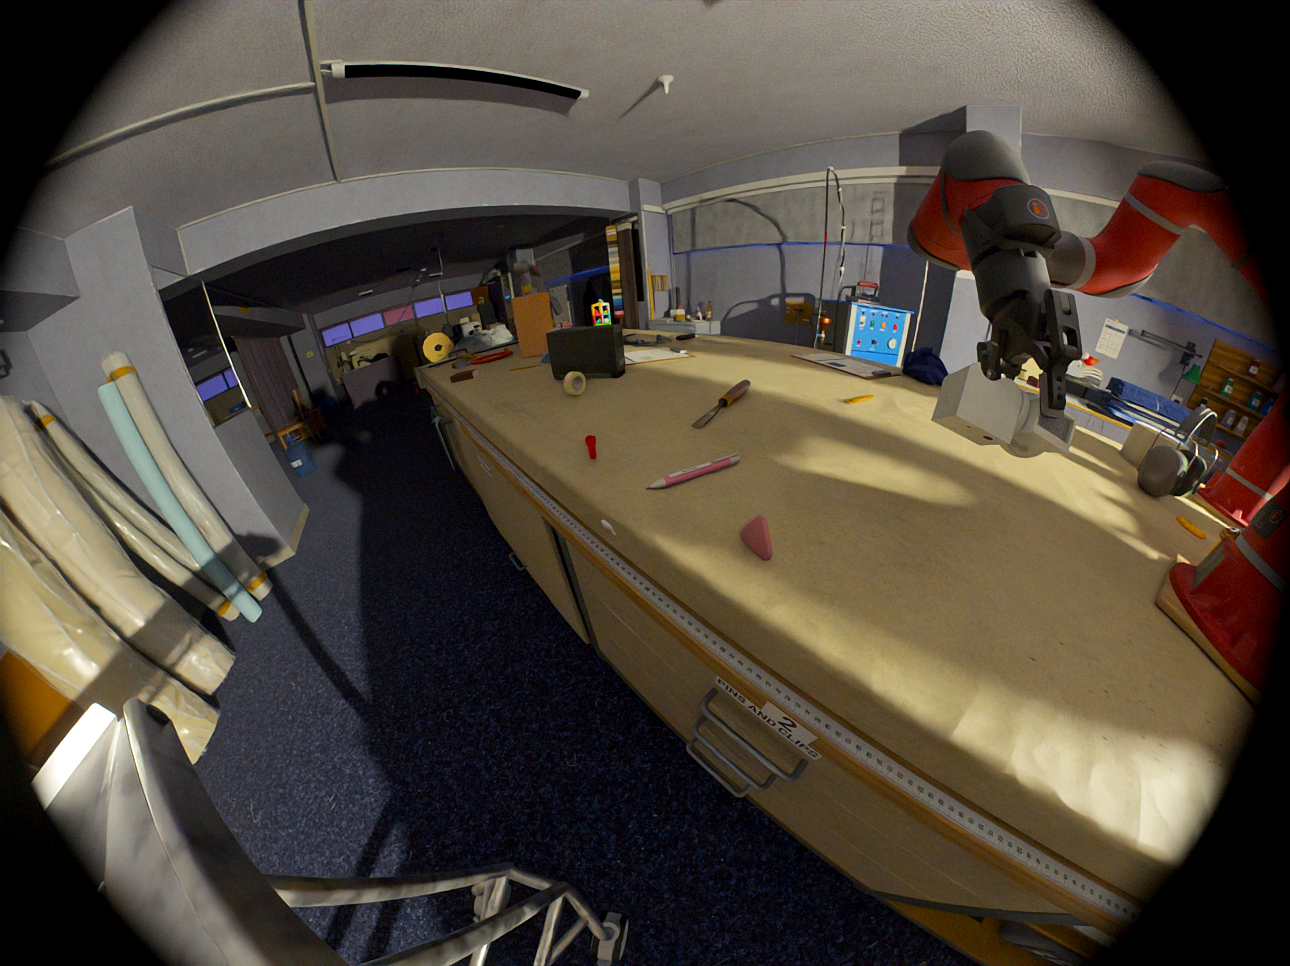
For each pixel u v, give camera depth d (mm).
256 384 2753
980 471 331
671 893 404
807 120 1159
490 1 360
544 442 511
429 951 75
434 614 1157
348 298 4663
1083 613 124
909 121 851
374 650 987
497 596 1239
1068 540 190
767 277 2380
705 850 484
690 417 548
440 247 3582
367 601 1202
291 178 845
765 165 1767
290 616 1081
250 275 1630
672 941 308
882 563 237
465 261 5030
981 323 1097
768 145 1584
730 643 254
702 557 273
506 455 612
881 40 407
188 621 627
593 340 766
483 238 3750
